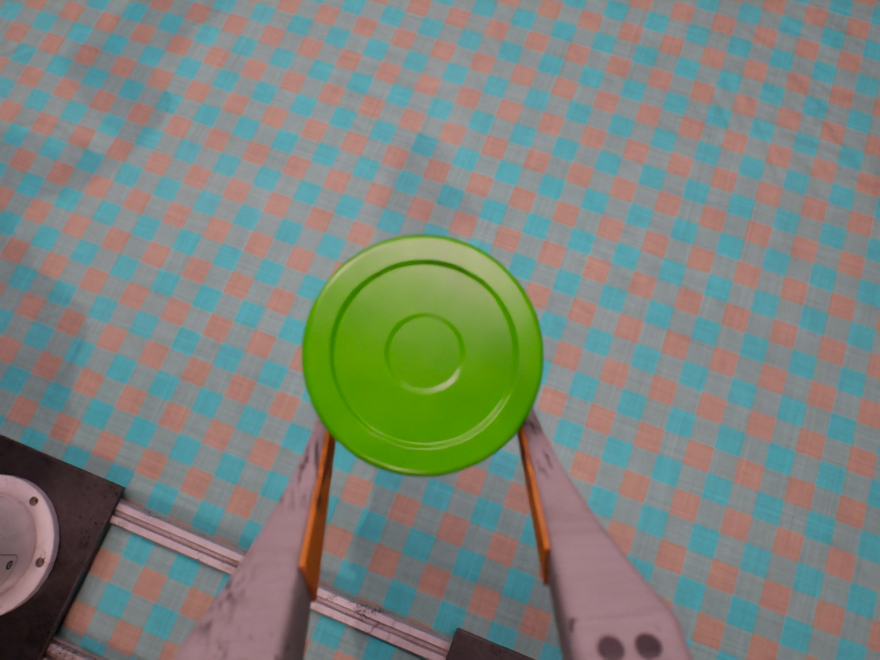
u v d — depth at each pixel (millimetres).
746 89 688
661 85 691
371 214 658
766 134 673
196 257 649
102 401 611
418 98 693
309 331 147
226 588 126
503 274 153
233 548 566
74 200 669
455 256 152
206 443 599
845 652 540
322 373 146
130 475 592
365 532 575
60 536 554
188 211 663
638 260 638
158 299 638
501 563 565
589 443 591
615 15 717
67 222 663
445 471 146
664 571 561
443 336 151
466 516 577
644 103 686
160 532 562
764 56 699
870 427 590
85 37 724
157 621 558
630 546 567
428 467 146
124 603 563
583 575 122
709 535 568
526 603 556
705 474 582
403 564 567
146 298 638
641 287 631
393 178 668
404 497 582
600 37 709
